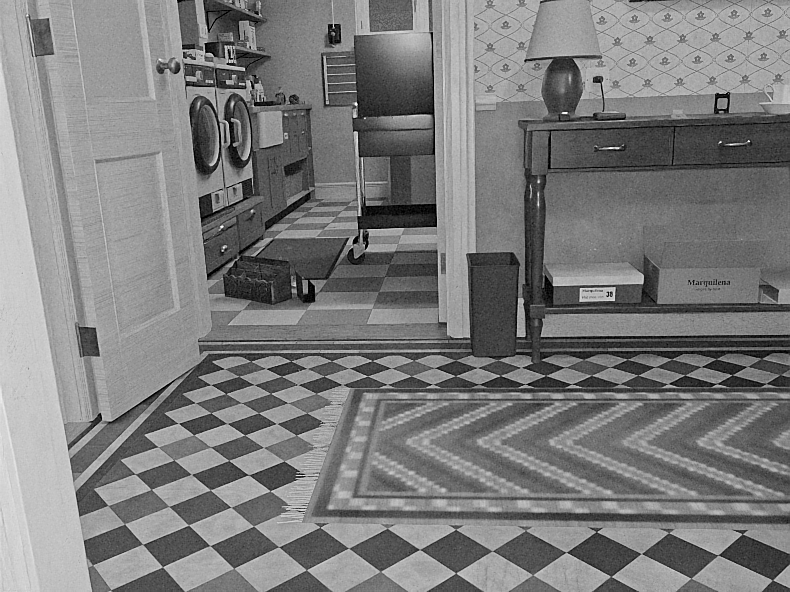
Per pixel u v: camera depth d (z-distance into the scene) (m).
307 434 2.044
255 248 4.735
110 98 2.105
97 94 2.063
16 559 0.832
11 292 0.803
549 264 2.659
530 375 2.411
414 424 2.070
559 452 1.876
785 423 1.988
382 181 6.974
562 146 2.312
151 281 2.331
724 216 2.633
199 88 3.913
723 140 2.266
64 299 2.079
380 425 2.072
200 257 2.911
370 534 1.561
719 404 2.124
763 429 1.958
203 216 3.959
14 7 1.869
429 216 4.062
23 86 1.922
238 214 4.416
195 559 1.498
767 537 1.498
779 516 1.560
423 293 3.481
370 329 2.953
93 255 2.051
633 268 2.551
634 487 1.696
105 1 2.081
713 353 2.547
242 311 3.294
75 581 0.928
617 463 1.809
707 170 2.595
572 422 2.044
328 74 6.721
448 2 2.504
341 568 1.451
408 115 3.920
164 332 2.403
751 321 2.708
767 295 2.501
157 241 2.354
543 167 2.333
